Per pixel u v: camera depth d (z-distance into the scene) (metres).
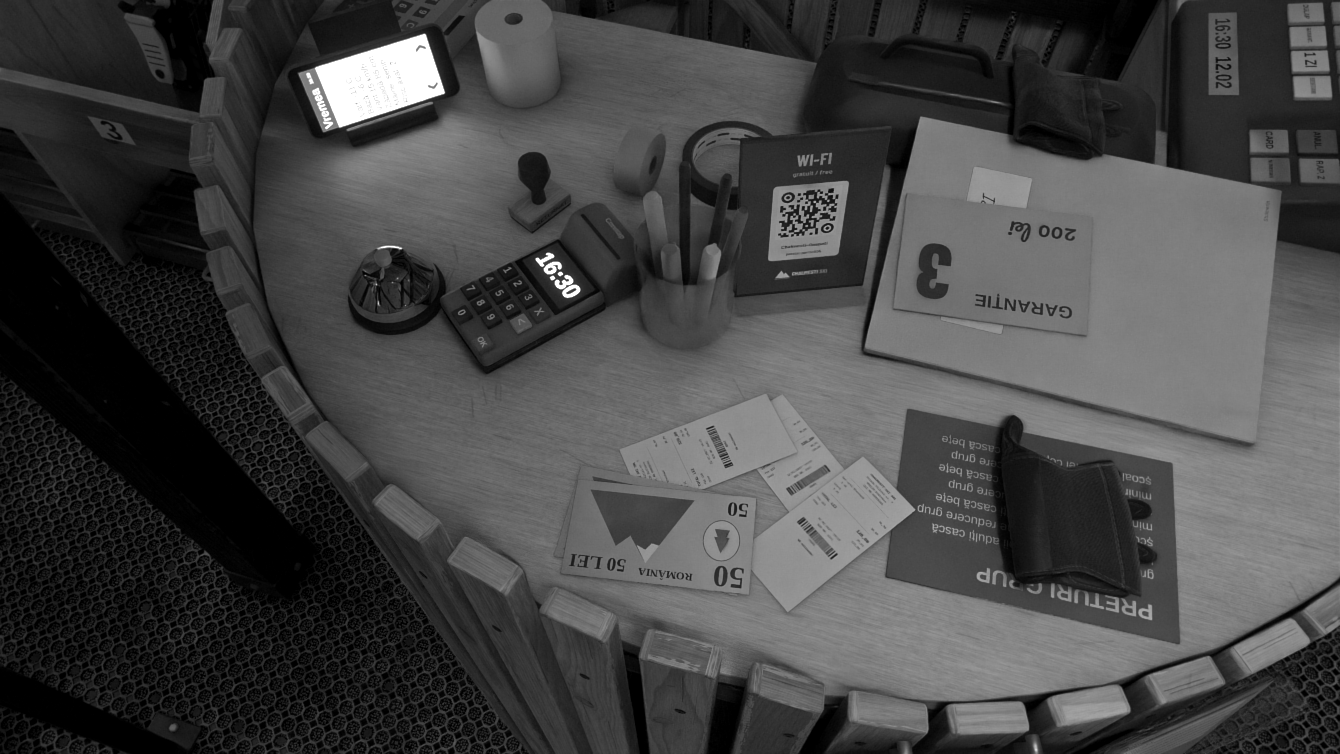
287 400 0.690
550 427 0.767
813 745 0.837
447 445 0.758
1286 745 1.606
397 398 0.782
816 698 0.608
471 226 0.881
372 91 0.925
